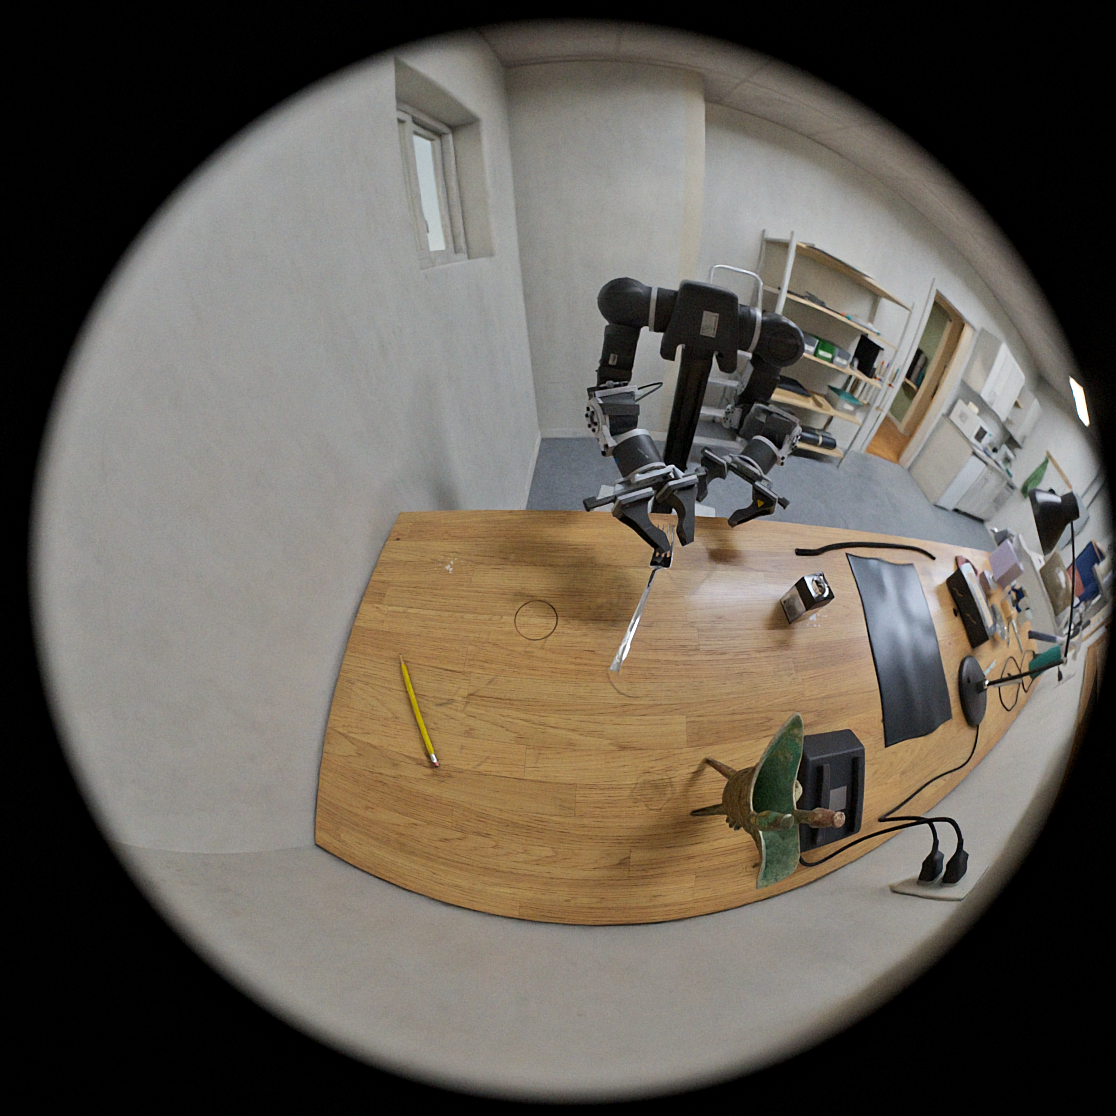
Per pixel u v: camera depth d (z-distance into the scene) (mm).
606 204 821
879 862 128
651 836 251
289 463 279
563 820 268
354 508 429
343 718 325
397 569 464
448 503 799
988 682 186
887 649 335
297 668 297
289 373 239
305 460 308
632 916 188
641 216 861
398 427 526
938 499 1694
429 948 108
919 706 263
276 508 268
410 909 167
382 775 287
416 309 479
